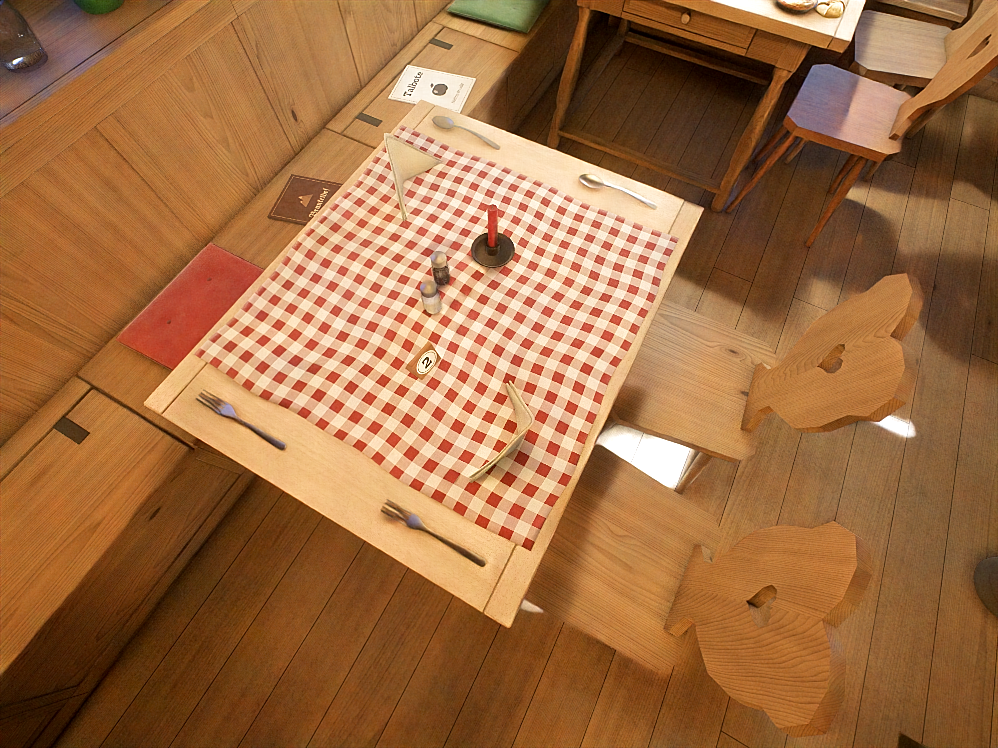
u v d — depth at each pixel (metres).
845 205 2.053
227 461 1.327
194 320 1.225
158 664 1.324
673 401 1.176
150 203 1.186
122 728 1.263
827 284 1.878
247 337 0.905
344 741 1.254
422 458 0.809
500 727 1.268
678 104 2.321
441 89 1.659
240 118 1.304
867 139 1.572
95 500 1.067
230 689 1.300
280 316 0.926
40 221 0.997
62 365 1.171
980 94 2.343
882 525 1.494
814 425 0.898
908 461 1.581
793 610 0.689
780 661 0.660
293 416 0.840
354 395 0.857
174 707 1.283
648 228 1.024
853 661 1.338
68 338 1.150
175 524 1.256
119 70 0.998
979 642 1.361
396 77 1.704
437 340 0.906
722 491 1.534
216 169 1.308
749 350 1.238
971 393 1.685
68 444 1.120
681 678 1.318
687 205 1.054
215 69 1.183
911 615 1.388
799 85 2.385
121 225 1.147
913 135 2.211
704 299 1.845
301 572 1.425
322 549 1.452
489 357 0.891
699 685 1.311
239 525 1.480
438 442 0.821
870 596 1.408
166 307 1.241
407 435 0.826
